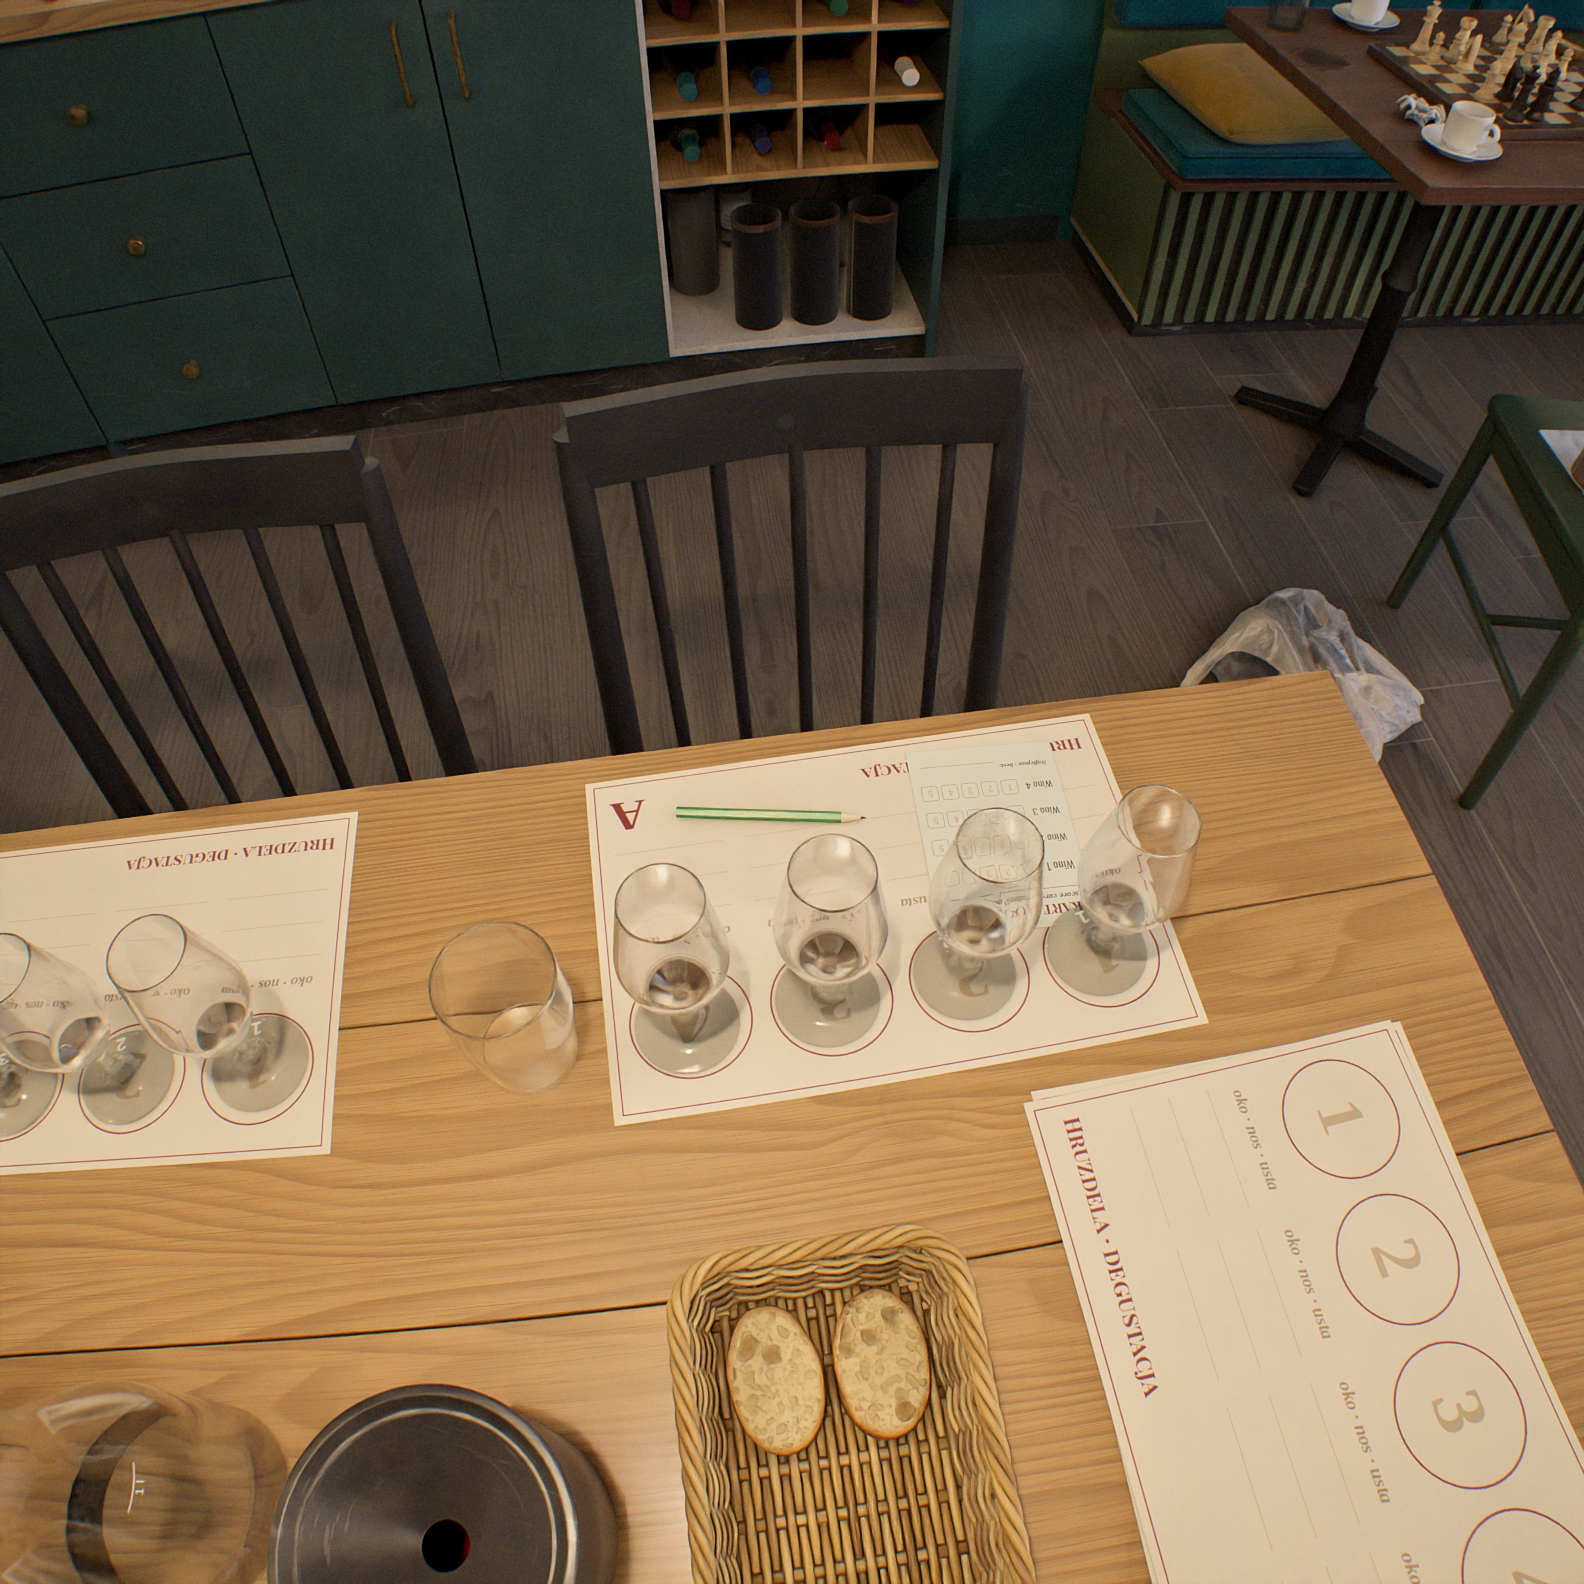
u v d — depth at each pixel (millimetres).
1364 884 737
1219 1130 641
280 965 717
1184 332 2422
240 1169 637
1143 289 2285
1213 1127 642
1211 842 759
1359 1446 534
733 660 1085
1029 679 1838
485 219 1903
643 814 782
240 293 1930
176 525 900
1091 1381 563
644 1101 662
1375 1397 548
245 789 1740
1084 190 2499
